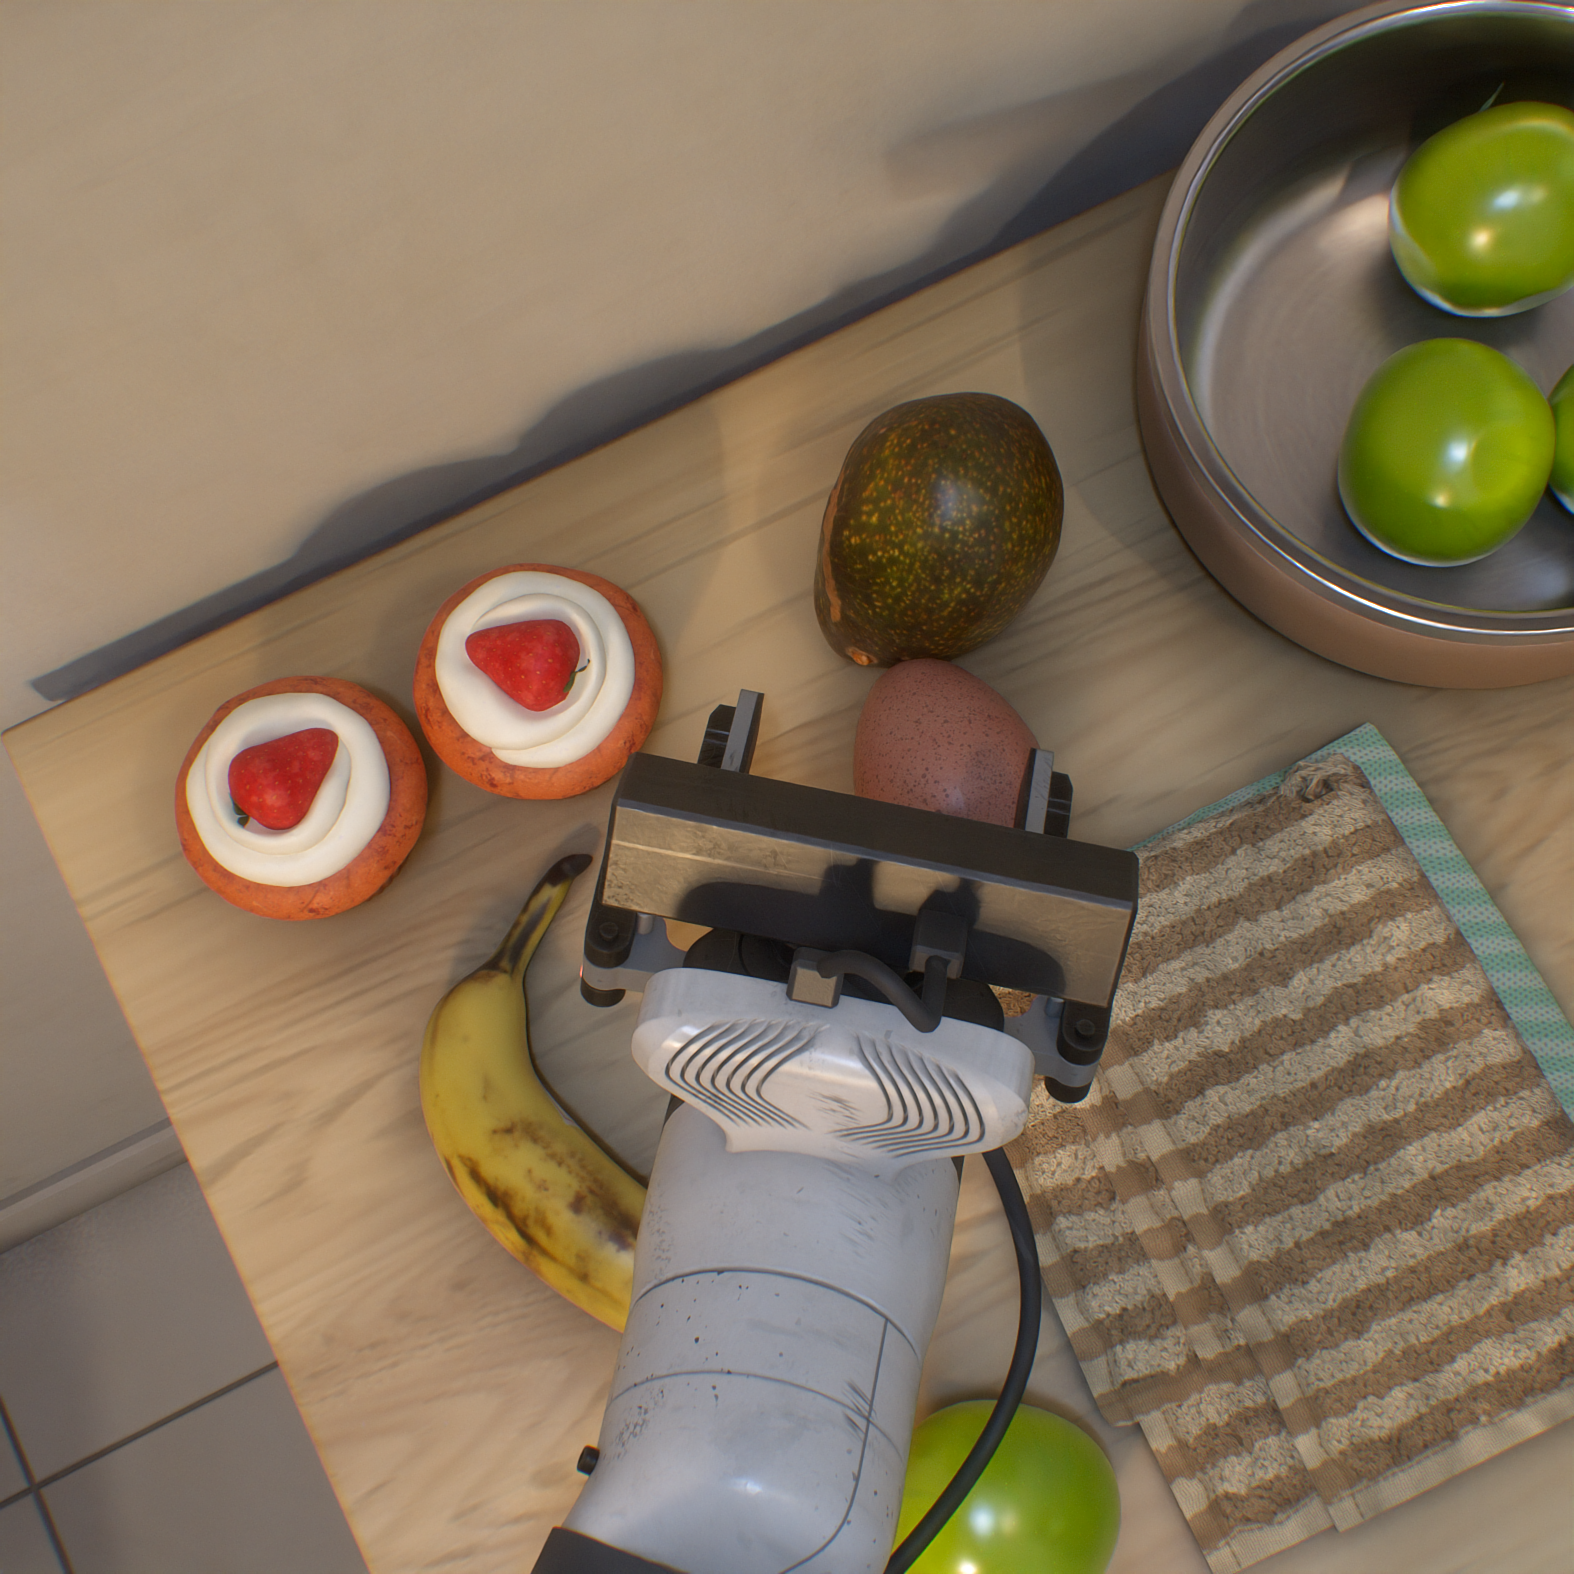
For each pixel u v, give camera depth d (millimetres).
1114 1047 794
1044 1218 794
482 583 802
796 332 903
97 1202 1555
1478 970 792
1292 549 758
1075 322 871
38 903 1069
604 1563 567
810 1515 562
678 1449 567
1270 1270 777
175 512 805
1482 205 801
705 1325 586
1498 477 782
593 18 664
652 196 764
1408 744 834
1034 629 846
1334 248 861
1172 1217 786
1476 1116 783
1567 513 837
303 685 798
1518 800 828
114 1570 1516
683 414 868
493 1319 801
